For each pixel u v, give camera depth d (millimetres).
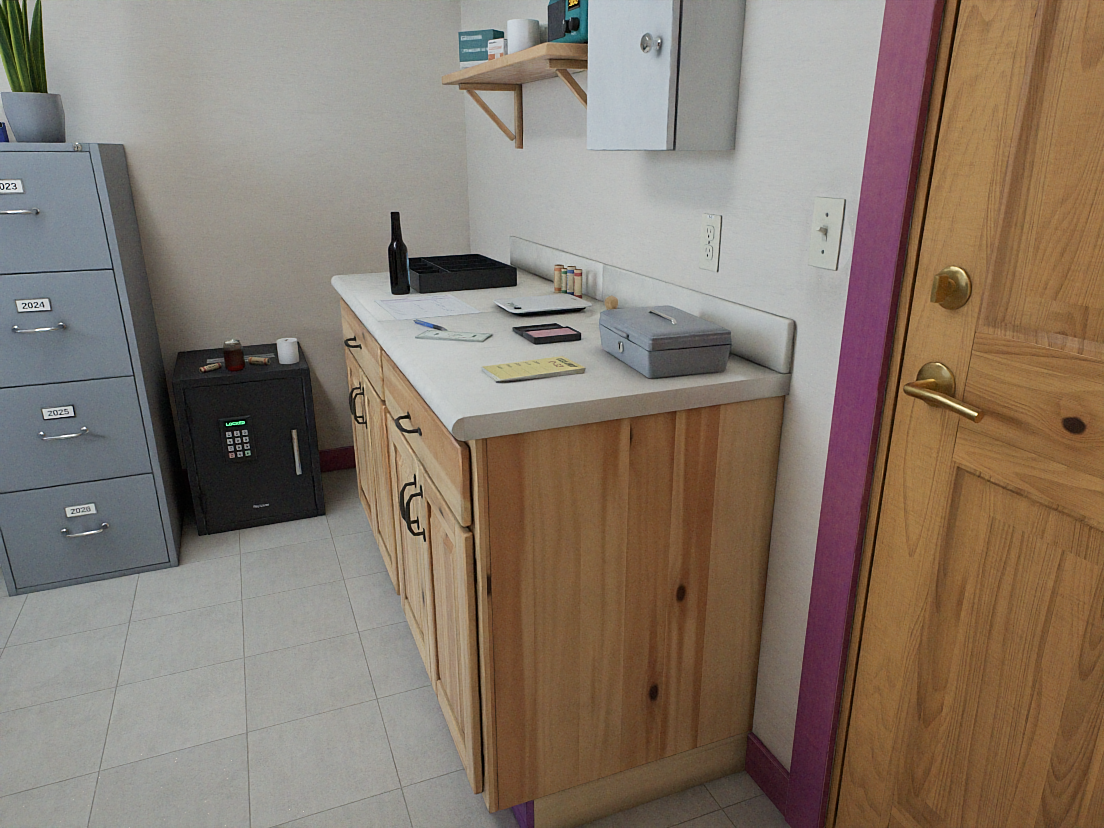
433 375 1418
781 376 1407
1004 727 1098
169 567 2562
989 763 1130
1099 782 977
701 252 1630
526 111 2465
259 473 2779
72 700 1959
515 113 2497
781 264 1403
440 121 3054
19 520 2353
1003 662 1085
